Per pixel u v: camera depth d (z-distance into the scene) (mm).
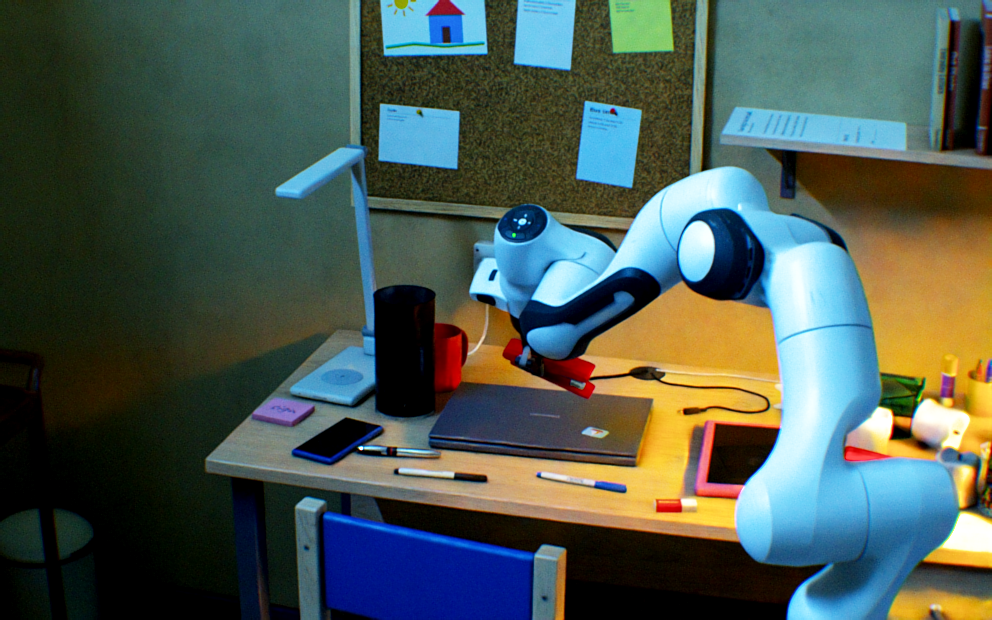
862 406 1660
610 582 2866
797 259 1718
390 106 2831
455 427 2500
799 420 1663
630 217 2782
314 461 2431
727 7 2630
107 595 3361
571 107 2746
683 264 1794
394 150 2855
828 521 1609
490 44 2747
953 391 2646
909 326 2721
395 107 2829
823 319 1680
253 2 2848
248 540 2506
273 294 3027
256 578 2526
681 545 2805
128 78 2963
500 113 2783
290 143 2918
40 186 3091
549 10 2699
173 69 2933
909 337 2727
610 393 2705
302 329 3035
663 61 2677
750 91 2666
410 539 2083
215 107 2935
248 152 2946
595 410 2570
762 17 2619
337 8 2811
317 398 2651
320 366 2762
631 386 2736
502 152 2805
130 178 3030
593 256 2137
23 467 3326
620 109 2723
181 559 3288
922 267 2682
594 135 2750
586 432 2486
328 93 2867
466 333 2948
